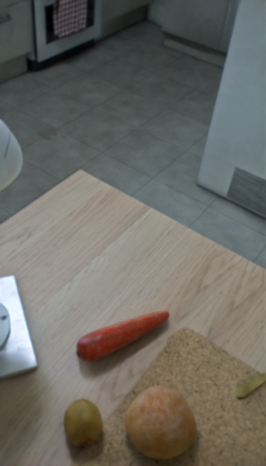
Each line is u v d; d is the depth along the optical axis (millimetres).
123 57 3108
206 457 582
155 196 2096
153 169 2241
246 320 743
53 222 866
